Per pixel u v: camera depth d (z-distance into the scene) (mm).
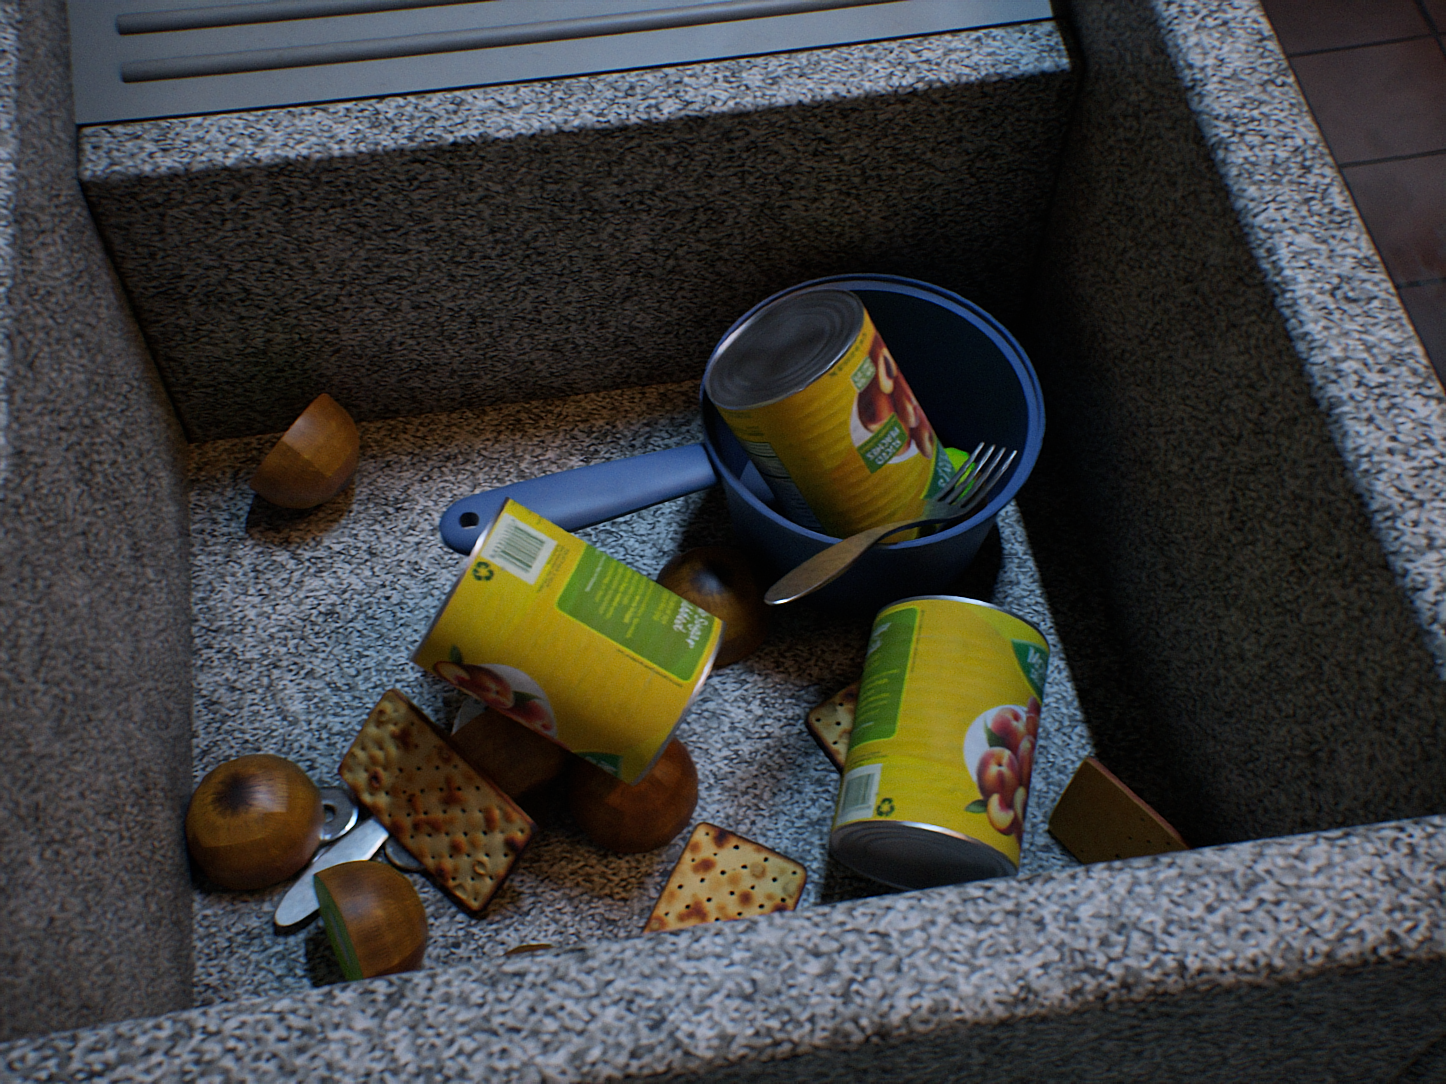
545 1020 473
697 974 480
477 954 741
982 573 840
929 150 791
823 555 724
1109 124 747
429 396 877
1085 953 483
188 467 870
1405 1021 536
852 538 734
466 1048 469
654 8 774
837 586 795
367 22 766
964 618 733
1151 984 480
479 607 680
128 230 755
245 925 748
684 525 854
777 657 816
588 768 755
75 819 597
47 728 579
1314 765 631
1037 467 872
